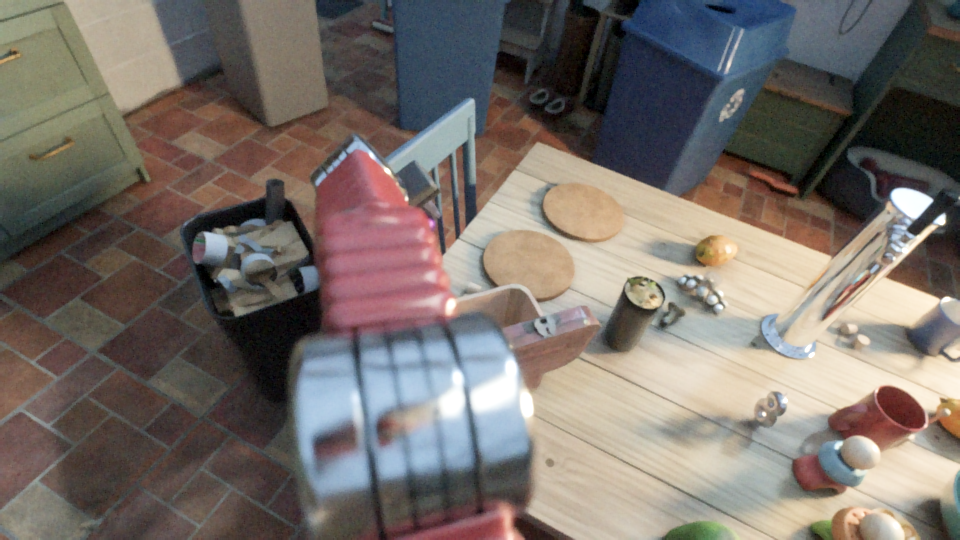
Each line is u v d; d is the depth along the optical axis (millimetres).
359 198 355
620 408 842
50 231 1871
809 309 894
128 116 2366
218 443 1460
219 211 1374
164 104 2464
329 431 196
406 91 2401
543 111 2877
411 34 2192
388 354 220
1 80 1516
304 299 1242
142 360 1594
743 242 1163
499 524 221
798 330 929
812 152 2549
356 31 3213
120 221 1950
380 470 198
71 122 1730
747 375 919
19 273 1742
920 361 996
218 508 1351
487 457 210
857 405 807
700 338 962
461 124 1081
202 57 2626
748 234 1184
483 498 215
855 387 933
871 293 1106
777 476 799
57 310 1670
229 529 1322
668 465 788
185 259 1872
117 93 2316
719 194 2574
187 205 2050
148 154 2219
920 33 2035
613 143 2410
